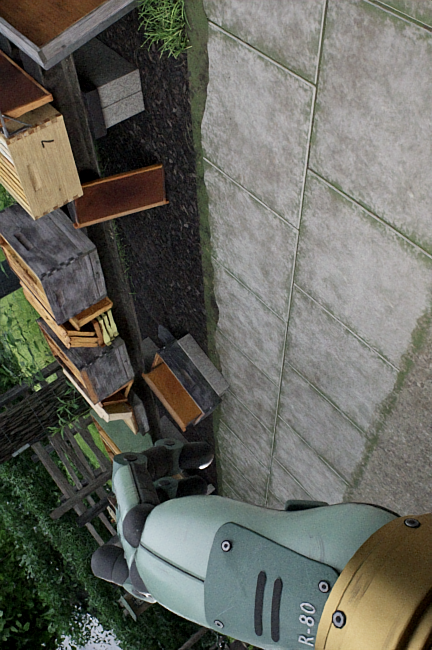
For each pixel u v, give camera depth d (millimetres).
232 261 2841
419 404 2268
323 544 164
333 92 1729
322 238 2165
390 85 1557
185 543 184
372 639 131
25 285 3305
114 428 4739
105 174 3523
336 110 1759
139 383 4406
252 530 176
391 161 1700
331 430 3024
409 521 152
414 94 1514
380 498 3011
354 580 143
